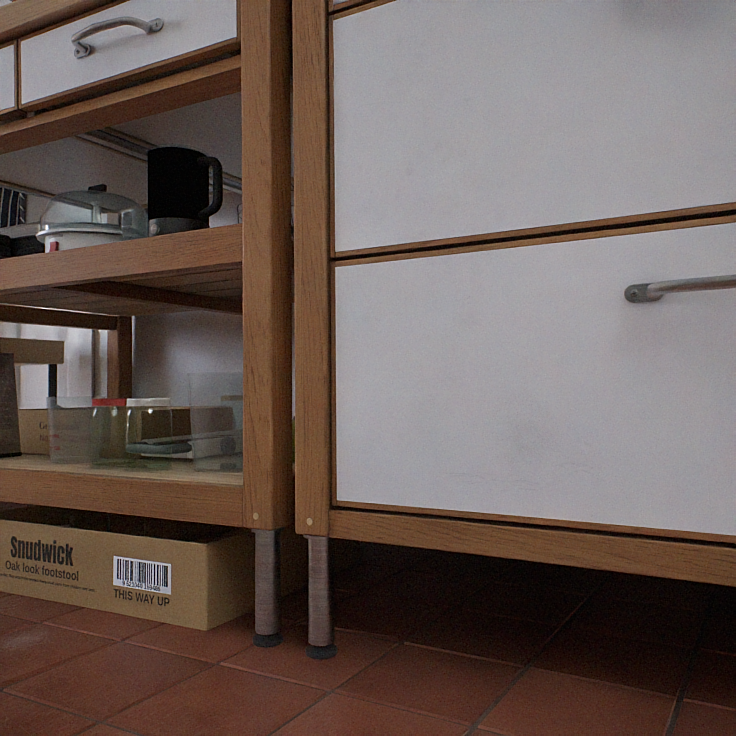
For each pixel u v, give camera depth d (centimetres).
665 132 64.8
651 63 65.6
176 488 93.4
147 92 101.1
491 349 72.5
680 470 63.5
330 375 82.6
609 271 66.9
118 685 75.9
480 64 73.8
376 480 78.8
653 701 71.2
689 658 82.7
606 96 67.5
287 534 107.8
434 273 75.9
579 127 68.6
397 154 78.4
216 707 70.3
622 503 65.9
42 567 107.5
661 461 64.3
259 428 86.3
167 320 183.0
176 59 95.3
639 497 65.2
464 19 74.9
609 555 66.1
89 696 73.4
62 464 117.4
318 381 82.2
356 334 80.5
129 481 97.8
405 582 114.0
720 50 62.8
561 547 68.3
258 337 86.7
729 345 61.8
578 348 68.2
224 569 95.2
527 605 101.8
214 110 114.4
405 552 134.6
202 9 93.2
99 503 100.6
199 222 111.3
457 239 74.6
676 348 63.9
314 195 83.1
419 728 65.6
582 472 67.7
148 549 97.3
